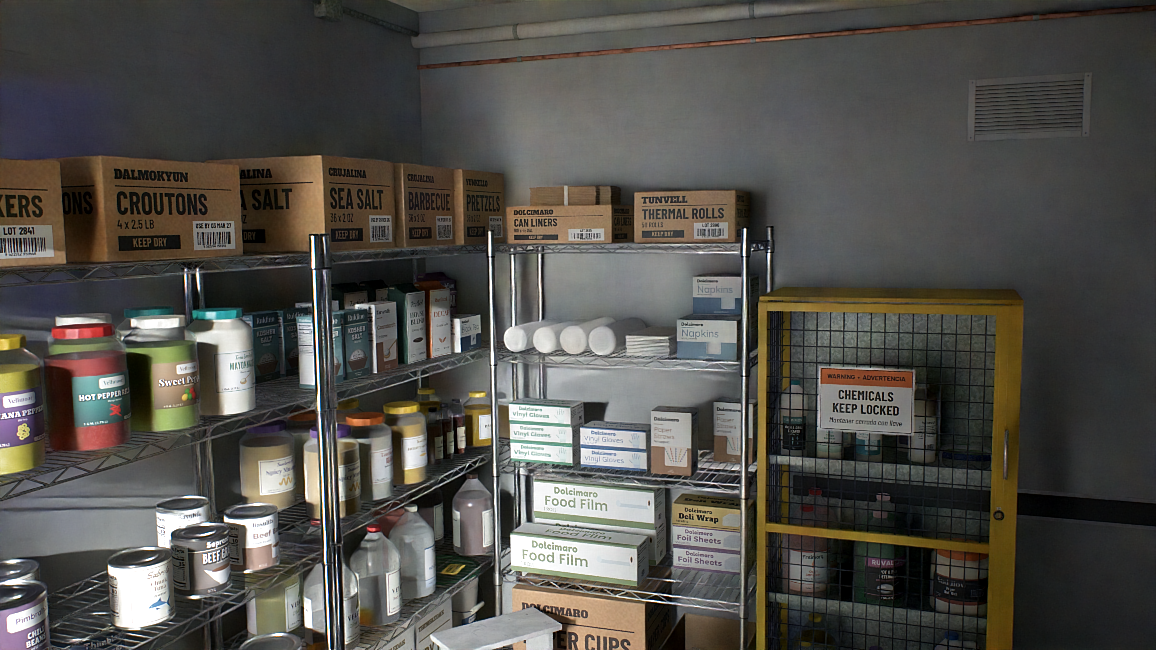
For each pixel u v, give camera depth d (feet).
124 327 7.919
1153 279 10.124
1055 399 10.572
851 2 10.715
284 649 8.508
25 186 6.050
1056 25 10.210
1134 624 10.515
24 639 6.001
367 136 11.837
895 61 10.811
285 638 8.735
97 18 8.103
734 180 11.587
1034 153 10.405
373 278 12.036
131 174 6.873
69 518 7.967
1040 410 10.636
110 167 6.711
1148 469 10.317
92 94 8.074
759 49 11.329
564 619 11.409
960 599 9.632
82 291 8.030
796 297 9.971
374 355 9.803
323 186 8.665
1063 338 10.483
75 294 7.967
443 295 11.025
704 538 11.462
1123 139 10.094
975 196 10.655
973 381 10.835
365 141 11.800
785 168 11.359
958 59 10.579
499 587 11.548
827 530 10.017
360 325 9.556
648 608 11.196
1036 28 10.279
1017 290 10.599
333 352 8.689
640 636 11.111
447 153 12.923
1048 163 10.366
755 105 11.410
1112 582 10.551
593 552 11.215
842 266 11.238
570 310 12.514
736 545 11.333
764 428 10.147
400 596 10.066
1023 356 10.643
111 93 8.254
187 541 7.516
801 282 11.424
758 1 11.115
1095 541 10.571
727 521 11.338
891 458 10.350
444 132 12.908
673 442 10.780
